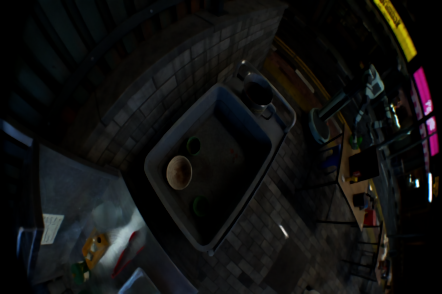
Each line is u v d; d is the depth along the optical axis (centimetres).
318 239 126.3
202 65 64.6
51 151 11.1
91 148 30.5
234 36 68.1
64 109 19.0
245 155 57.6
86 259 26.4
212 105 57.0
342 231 131.2
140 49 39.1
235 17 53.3
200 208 48.4
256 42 97.5
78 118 27.2
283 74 205.2
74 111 23.5
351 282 97.9
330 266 112.7
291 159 156.0
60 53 11.0
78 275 18.6
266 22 84.7
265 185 141.6
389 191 186.8
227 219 37.4
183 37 42.7
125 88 33.0
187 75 59.4
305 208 138.2
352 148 79.5
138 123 49.2
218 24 48.8
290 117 176.6
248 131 55.2
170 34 42.9
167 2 32.3
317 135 147.6
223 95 54.7
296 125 173.9
